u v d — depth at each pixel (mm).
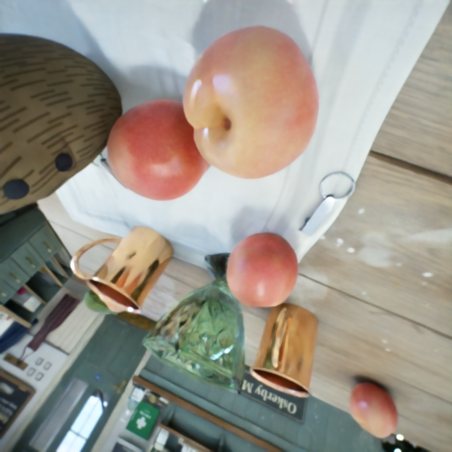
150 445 2899
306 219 244
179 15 166
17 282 2477
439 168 173
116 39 193
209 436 1595
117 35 191
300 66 122
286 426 1688
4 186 137
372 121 167
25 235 2410
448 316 273
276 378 382
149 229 374
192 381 1764
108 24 188
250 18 153
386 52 140
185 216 323
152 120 165
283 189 235
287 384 374
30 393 3247
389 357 387
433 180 180
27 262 2503
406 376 411
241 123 121
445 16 124
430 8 123
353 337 384
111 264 334
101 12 184
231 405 1713
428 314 283
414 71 143
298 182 223
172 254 396
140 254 349
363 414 444
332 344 428
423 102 151
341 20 139
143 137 163
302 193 230
